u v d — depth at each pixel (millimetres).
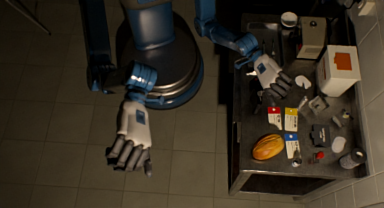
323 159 1460
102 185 2227
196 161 2290
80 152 2315
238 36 1489
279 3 2444
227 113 2431
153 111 2435
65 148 2326
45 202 2185
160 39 2258
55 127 2387
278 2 2474
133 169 933
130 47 2316
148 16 2011
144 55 2291
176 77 2224
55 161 2290
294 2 2680
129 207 2172
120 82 1043
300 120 1531
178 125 2393
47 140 2349
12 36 2688
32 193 2207
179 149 2324
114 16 2767
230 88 2509
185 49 2310
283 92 1401
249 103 1564
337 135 1503
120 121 905
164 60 2275
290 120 1529
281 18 1721
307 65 1644
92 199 2192
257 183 2034
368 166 1389
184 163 2285
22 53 2627
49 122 2403
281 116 1539
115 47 2650
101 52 1351
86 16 1341
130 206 2174
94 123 2399
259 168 1444
